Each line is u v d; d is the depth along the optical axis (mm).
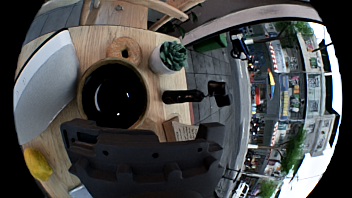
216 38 1218
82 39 126
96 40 152
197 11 667
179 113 326
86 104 118
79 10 363
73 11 308
